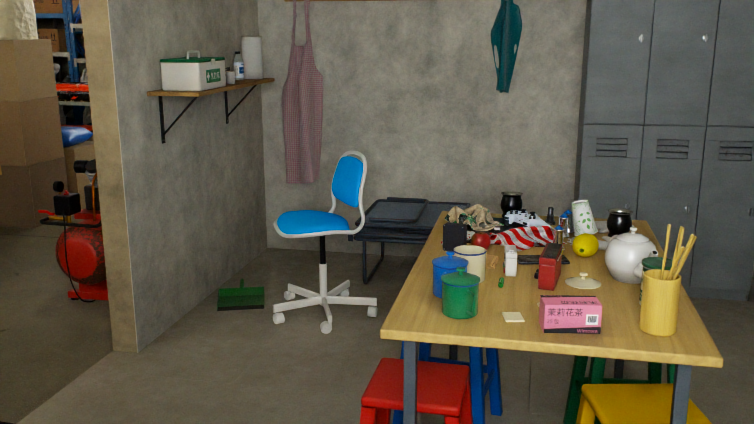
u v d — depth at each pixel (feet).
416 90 14.968
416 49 14.779
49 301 13.303
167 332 11.915
